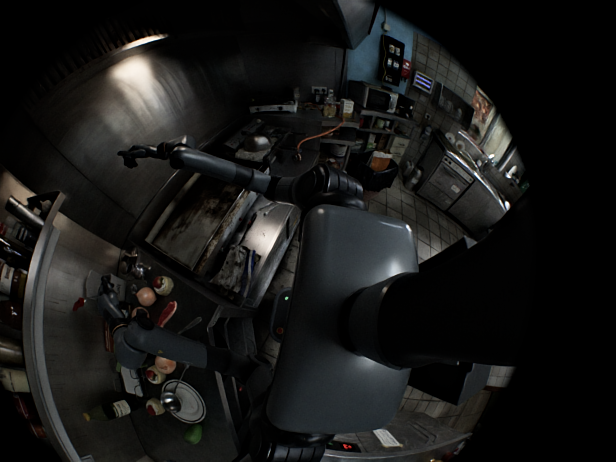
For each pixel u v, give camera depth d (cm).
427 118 63.9
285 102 93.5
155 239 88.3
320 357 11.7
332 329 12.4
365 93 69.0
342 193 19.5
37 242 16.3
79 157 31.2
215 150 104.4
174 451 28.1
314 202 22.3
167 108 55.2
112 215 61.0
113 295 30.8
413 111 73.1
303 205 27.5
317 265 15.0
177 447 29.4
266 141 87.4
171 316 52.5
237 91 85.4
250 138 86.6
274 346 120.7
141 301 49.8
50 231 23.1
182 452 28.1
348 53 43.3
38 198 18.2
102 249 59.0
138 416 36.5
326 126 93.0
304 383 11.0
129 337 22.8
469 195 63.2
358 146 128.7
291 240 152.4
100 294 28.7
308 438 9.4
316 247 15.8
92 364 34.6
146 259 65.1
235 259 82.7
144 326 24.7
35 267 15.3
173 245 83.2
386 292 7.1
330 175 20.9
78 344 32.2
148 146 35.6
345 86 82.1
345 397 9.5
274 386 12.9
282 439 10.2
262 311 133.6
